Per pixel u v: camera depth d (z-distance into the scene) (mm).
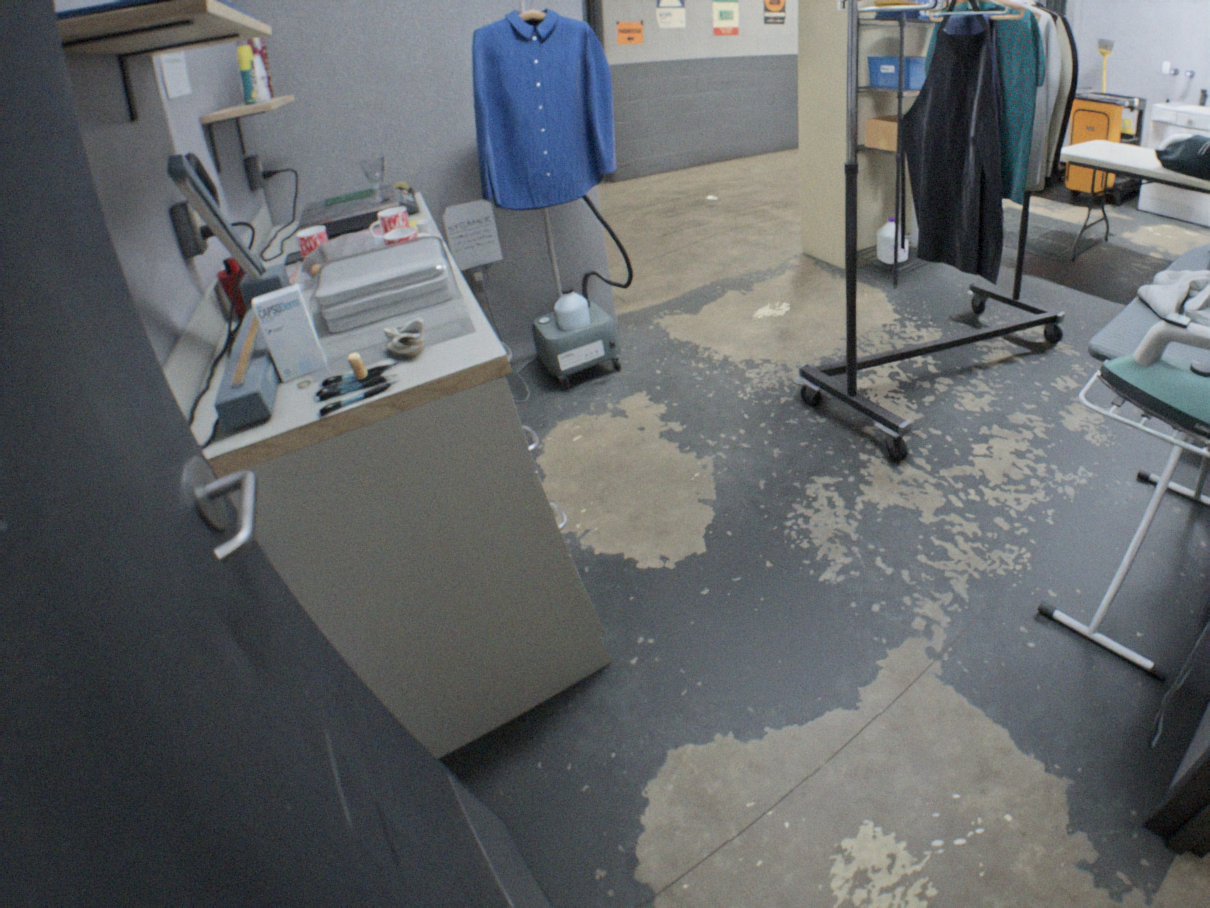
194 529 307
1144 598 1398
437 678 819
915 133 2278
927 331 2880
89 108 414
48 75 207
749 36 6310
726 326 2854
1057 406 2291
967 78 2044
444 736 833
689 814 848
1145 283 3505
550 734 952
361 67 1632
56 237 208
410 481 760
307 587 623
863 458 1981
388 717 555
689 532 1604
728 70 6237
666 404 2212
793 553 1563
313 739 325
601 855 732
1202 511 1699
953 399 2336
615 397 2226
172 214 669
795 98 7063
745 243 3988
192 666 215
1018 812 885
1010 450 2033
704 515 1676
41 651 101
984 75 1976
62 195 221
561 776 868
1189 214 4743
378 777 404
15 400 140
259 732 250
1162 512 1709
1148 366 812
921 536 1646
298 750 289
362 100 1667
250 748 227
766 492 1796
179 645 212
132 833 96
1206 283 1083
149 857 96
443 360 824
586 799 834
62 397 183
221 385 568
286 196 1520
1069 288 3412
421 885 320
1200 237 4417
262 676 303
